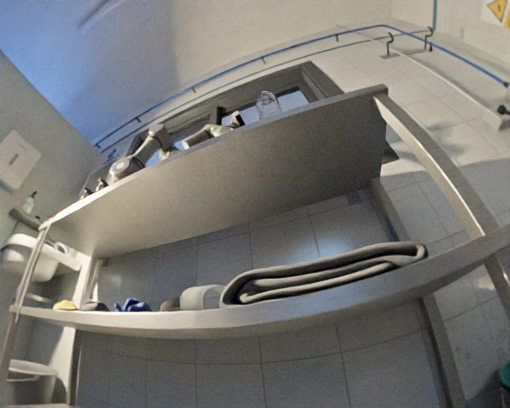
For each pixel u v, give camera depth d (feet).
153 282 2.369
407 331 1.219
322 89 3.376
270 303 0.740
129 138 5.604
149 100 7.124
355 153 1.649
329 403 1.130
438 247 1.444
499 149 1.553
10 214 2.998
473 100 1.972
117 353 1.944
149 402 1.504
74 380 1.757
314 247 1.928
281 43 5.869
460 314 1.088
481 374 0.775
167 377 1.632
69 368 1.835
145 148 2.546
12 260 2.124
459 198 0.684
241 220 2.312
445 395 0.797
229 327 0.753
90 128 7.571
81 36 4.695
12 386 1.187
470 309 1.066
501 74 2.033
